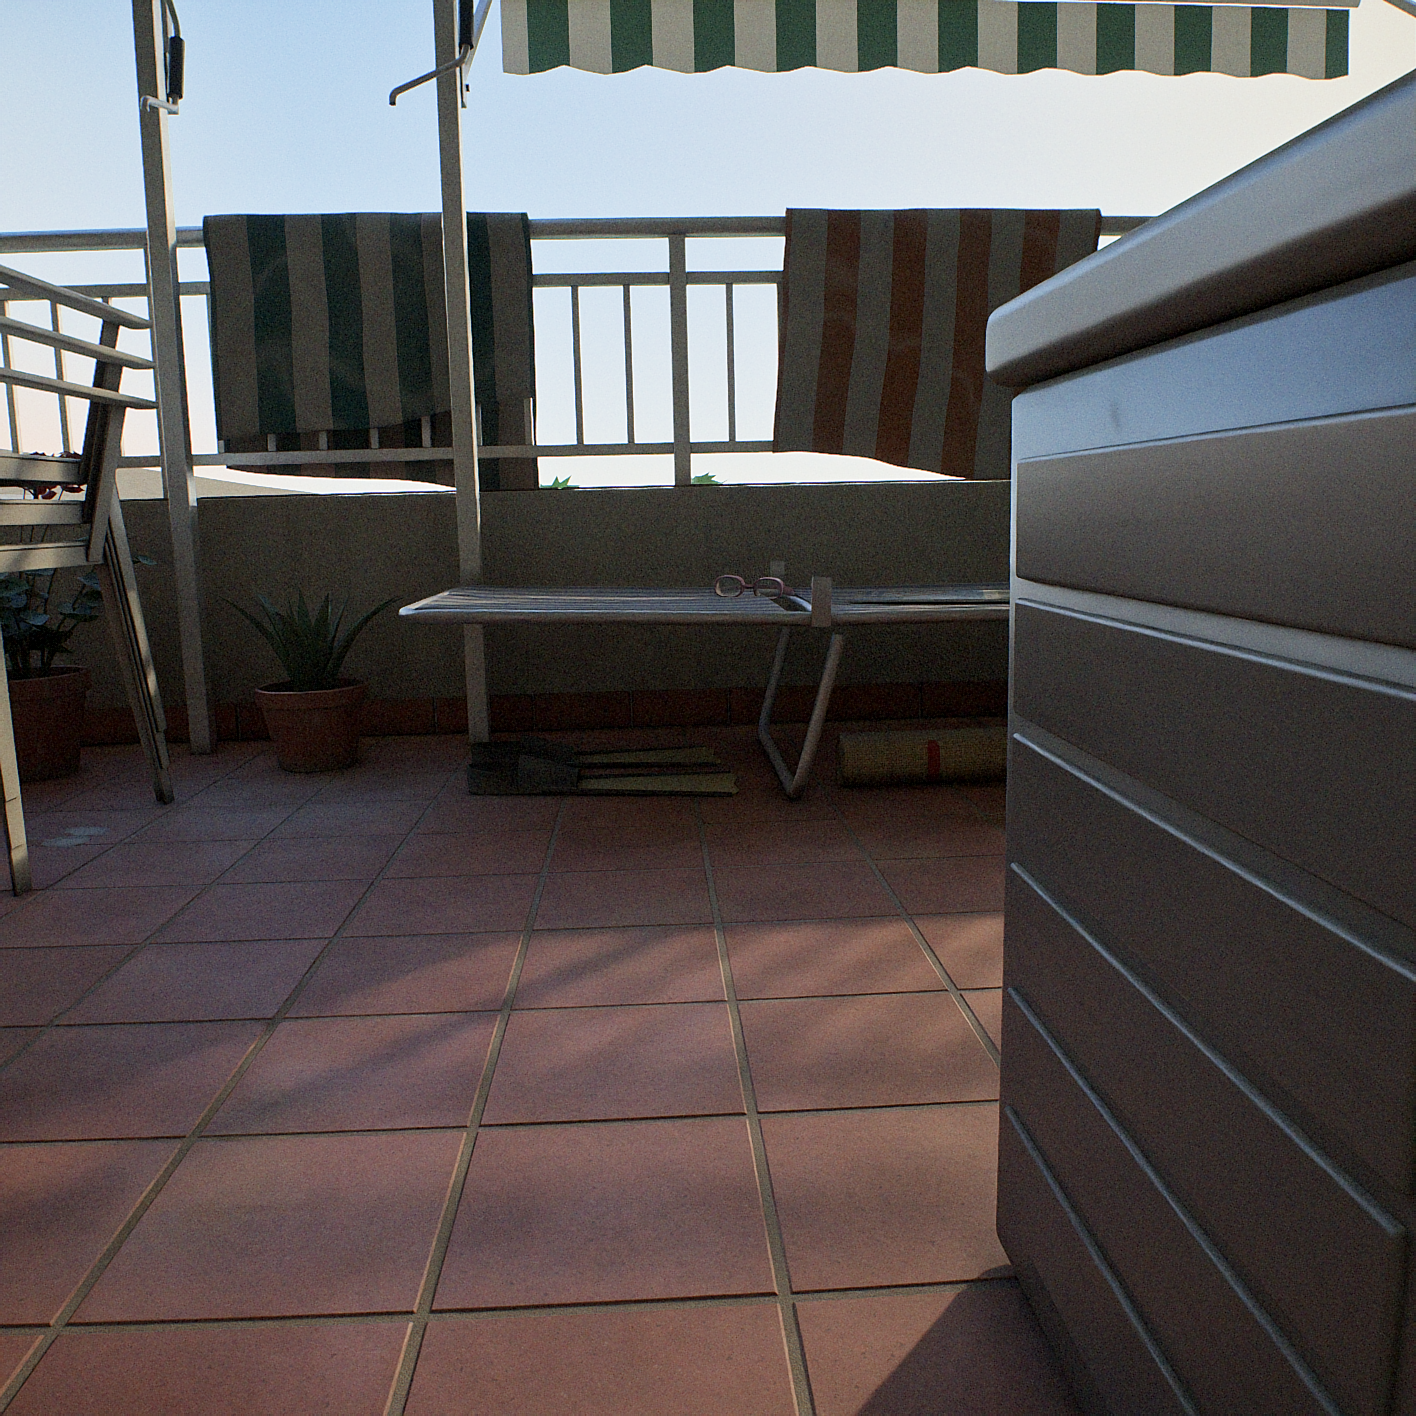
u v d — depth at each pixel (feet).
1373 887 1.013
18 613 6.498
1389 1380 1.010
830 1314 2.133
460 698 7.994
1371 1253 1.022
